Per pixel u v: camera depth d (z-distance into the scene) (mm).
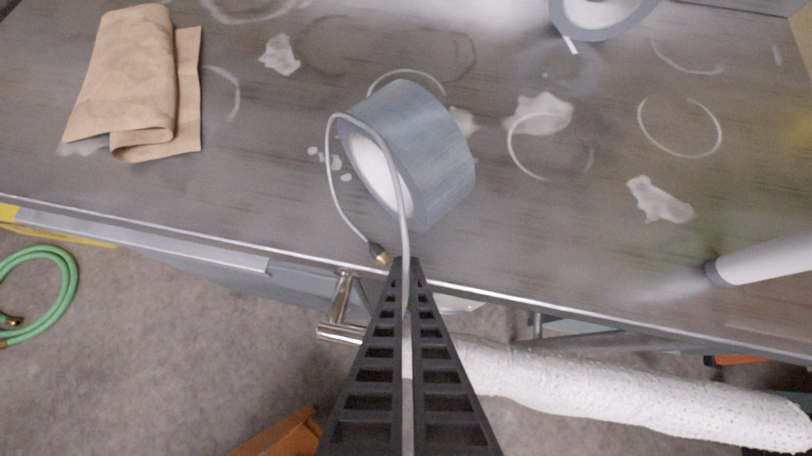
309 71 374
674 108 359
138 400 1022
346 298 290
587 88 369
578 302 279
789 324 274
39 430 988
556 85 370
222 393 1032
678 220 309
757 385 1055
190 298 1142
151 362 1064
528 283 285
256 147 334
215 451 974
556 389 254
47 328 1099
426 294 135
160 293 1147
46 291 1145
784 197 319
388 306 129
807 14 455
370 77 371
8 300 1132
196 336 1095
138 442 980
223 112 351
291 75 371
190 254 367
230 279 769
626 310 277
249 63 378
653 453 983
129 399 1023
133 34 363
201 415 1009
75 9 410
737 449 988
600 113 356
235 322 1114
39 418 1000
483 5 419
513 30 403
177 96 356
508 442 991
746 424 244
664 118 354
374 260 291
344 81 369
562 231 303
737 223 308
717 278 279
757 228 306
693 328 272
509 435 998
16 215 382
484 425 90
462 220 306
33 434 984
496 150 336
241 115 350
